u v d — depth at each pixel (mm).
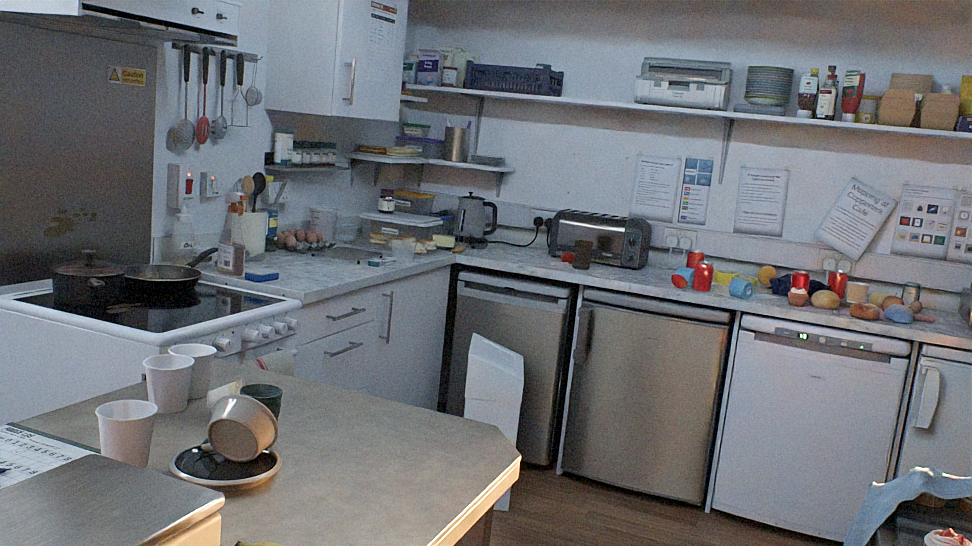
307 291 2592
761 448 3232
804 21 3549
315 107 3108
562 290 3470
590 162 3969
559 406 3647
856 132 3525
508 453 1465
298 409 1573
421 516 1200
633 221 3682
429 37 4203
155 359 1520
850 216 3539
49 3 2014
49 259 2394
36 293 2308
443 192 4276
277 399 1419
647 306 3319
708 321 3296
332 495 1236
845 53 3504
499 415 3166
